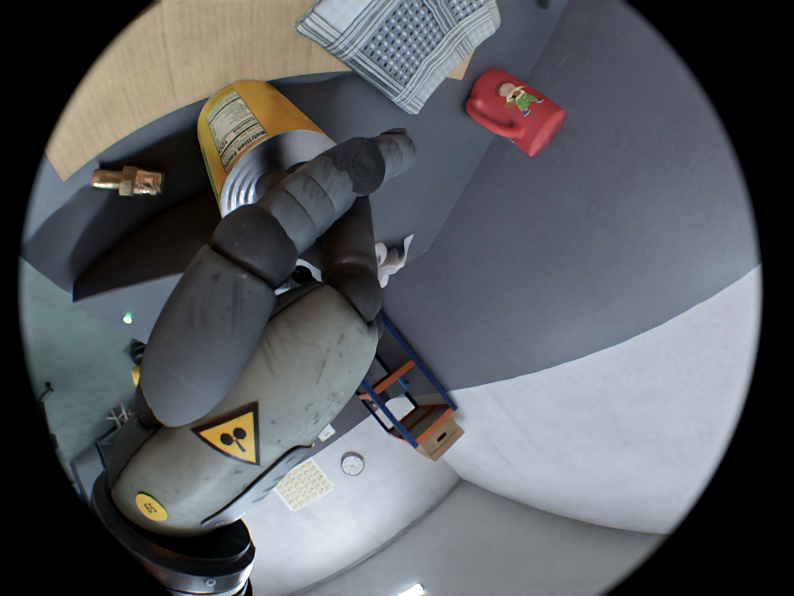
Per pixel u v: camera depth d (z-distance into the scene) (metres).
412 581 1.144
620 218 0.345
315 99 0.162
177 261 0.126
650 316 0.349
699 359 0.229
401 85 0.176
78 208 0.065
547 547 0.818
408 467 2.522
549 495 1.027
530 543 0.962
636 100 0.186
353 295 0.057
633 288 0.374
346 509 2.101
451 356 1.222
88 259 0.093
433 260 0.964
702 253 0.193
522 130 0.239
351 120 0.208
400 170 0.073
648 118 0.187
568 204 0.440
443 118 0.286
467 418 1.445
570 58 0.236
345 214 0.071
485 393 1.124
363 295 0.058
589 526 0.728
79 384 0.746
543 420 0.836
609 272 0.419
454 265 0.881
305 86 0.145
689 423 0.244
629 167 0.277
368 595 1.085
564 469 0.819
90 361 0.815
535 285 0.631
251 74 0.105
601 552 0.458
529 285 0.649
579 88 0.267
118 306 0.115
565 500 0.894
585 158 0.350
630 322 0.405
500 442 1.240
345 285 0.058
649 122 0.190
